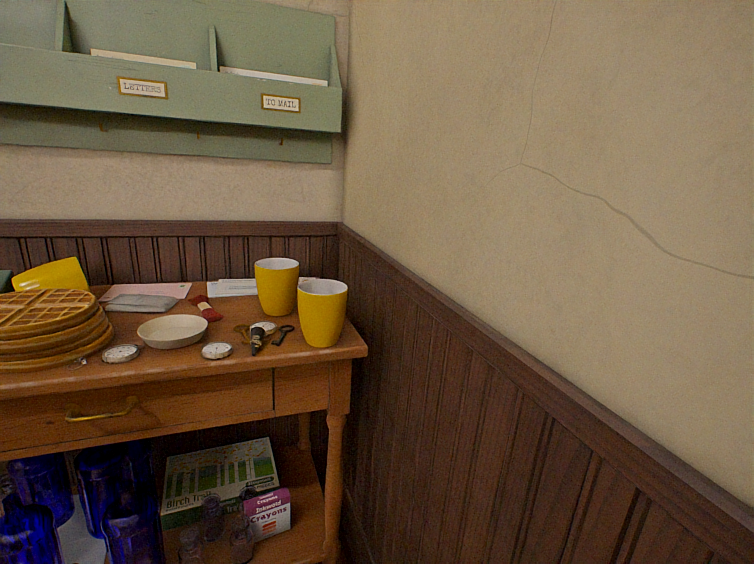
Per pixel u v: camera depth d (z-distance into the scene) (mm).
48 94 747
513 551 472
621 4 321
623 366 337
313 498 1080
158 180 938
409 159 699
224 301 906
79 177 883
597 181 351
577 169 370
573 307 383
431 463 659
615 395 346
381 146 818
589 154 357
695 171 278
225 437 1207
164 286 959
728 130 258
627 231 327
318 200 1085
